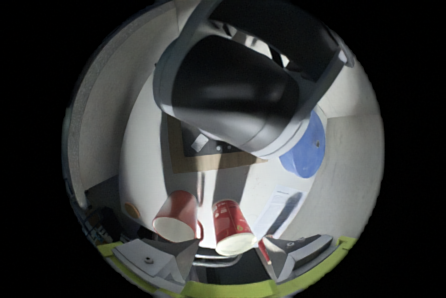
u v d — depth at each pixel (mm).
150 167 187
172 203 144
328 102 216
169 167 195
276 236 284
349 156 154
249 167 224
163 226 133
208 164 190
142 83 200
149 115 176
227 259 655
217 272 569
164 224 139
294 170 190
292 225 291
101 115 99
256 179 231
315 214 219
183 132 163
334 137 245
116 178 768
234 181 221
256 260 404
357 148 116
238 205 216
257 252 347
